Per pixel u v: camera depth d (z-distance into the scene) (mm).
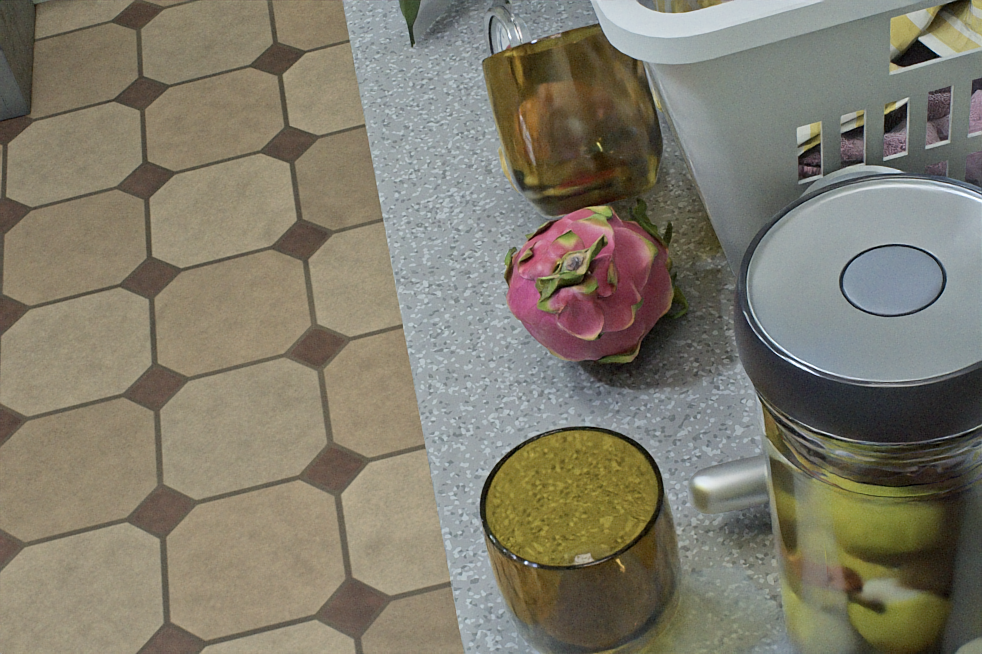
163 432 2284
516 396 966
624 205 1050
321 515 2145
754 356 656
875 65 858
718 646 838
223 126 2684
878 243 675
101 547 2174
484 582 887
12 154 2733
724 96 853
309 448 2220
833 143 894
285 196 2550
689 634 845
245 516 2166
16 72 2761
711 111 861
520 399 964
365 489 2159
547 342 921
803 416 648
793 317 657
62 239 2577
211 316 2412
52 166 2695
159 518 2188
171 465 2244
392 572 2068
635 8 819
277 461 2216
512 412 958
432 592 2039
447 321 1013
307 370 2311
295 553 2113
